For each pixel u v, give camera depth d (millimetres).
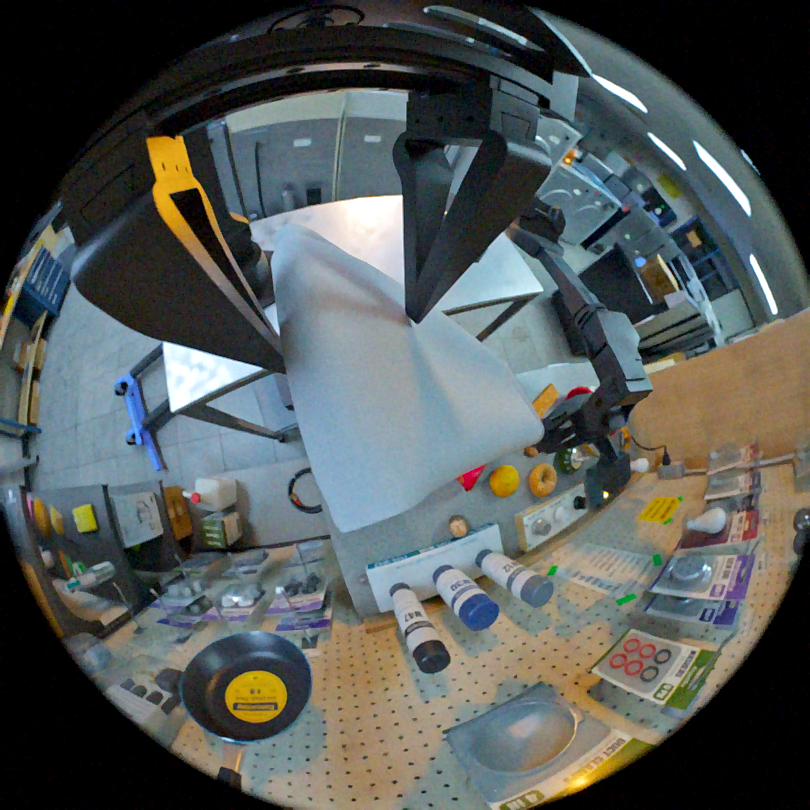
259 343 56
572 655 185
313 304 62
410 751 90
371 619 398
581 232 2228
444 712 155
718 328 2277
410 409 61
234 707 90
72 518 239
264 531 1019
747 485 149
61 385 673
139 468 939
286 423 1072
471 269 609
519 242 301
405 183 64
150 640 175
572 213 1841
